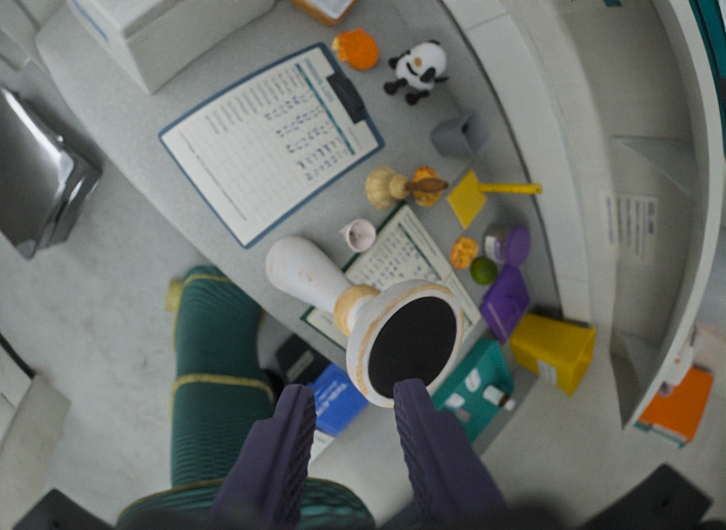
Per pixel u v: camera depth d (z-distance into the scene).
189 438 0.428
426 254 0.584
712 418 0.256
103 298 0.991
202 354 0.730
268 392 0.714
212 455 0.407
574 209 0.501
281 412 0.080
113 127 0.284
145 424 1.168
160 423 1.212
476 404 0.878
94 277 0.955
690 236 0.292
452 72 0.492
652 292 0.473
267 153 0.403
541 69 0.350
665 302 0.445
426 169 0.538
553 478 0.622
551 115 0.390
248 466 0.055
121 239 0.995
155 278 1.105
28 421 0.529
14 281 0.698
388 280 0.550
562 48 0.301
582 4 0.201
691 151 0.205
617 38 0.203
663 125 0.239
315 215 0.467
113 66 0.253
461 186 0.607
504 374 0.867
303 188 0.443
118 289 1.024
